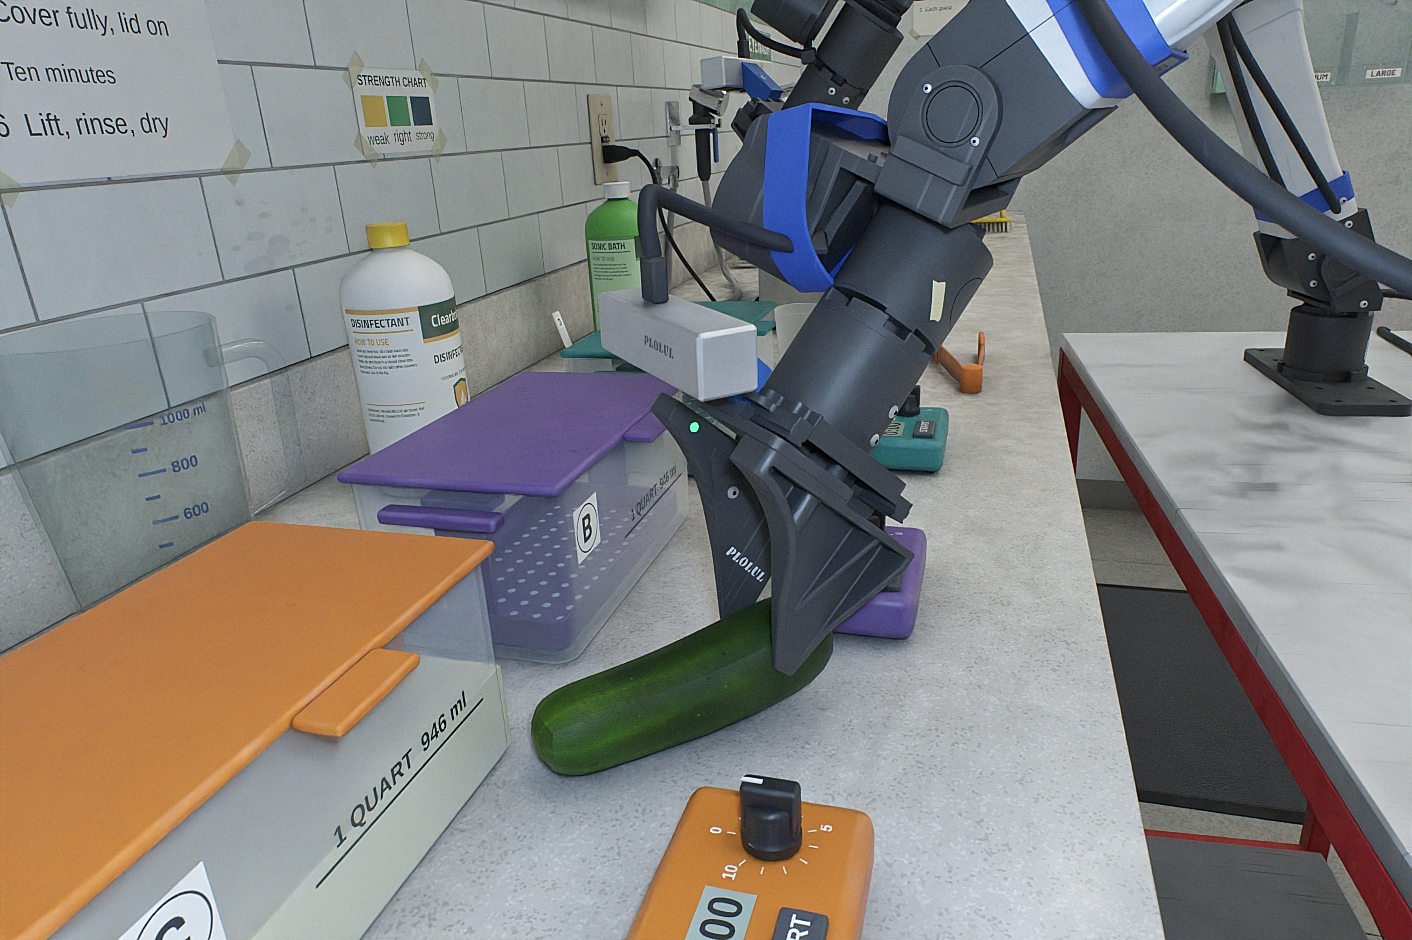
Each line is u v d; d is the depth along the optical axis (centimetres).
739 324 33.2
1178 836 127.3
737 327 32.9
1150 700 191.6
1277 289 248.9
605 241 108.7
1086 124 37.7
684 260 140.1
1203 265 252.0
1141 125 244.8
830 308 39.9
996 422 85.3
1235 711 186.6
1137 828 36.7
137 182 63.0
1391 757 37.0
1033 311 130.8
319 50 78.9
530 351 115.6
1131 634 215.7
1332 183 75.7
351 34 82.7
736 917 29.9
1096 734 42.3
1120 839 36.2
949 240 38.8
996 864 35.3
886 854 36.1
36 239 56.5
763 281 125.4
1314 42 228.0
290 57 75.8
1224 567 52.7
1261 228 82.5
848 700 45.8
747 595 46.0
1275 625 46.7
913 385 40.7
